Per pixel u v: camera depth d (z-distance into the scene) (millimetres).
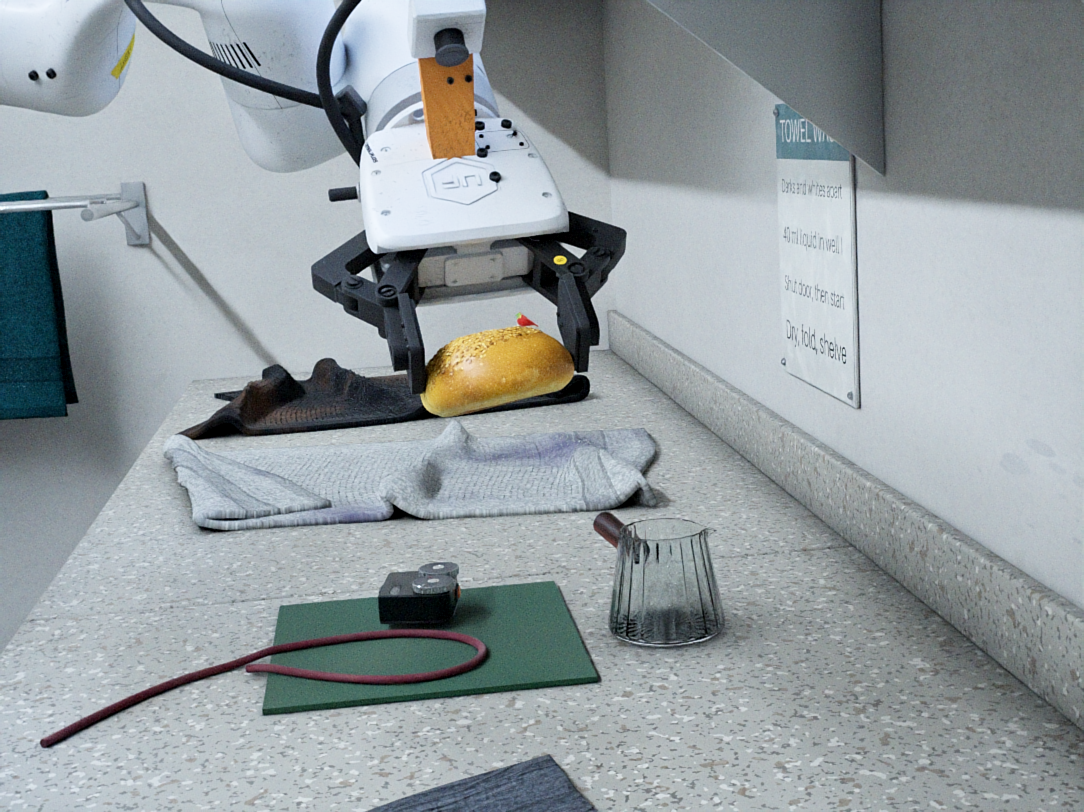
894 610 1036
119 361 2270
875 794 758
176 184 2238
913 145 1041
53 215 2225
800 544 1210
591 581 1144
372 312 754
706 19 1067
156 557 1286
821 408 1304
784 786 773
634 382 2026
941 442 1031
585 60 2279
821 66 1082
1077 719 821
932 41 993
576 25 2269
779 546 1207
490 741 853
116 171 2226
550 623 1038
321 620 1074
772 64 1077
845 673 925
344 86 898
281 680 958
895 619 1018
